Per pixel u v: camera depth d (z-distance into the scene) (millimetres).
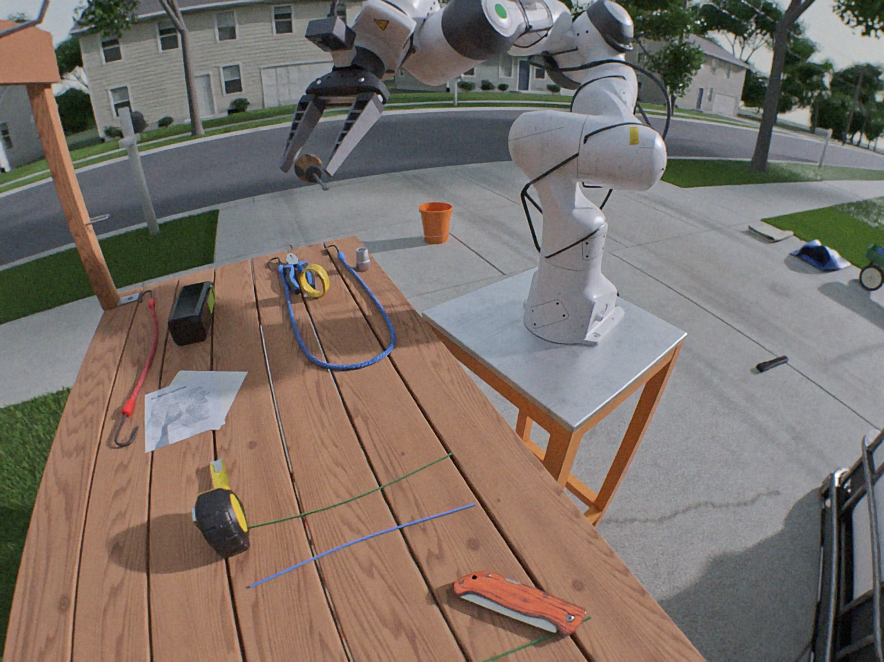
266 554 366
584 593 337
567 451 606
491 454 484
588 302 697
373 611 327
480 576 346
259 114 15573
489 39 447
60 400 1672
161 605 304
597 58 674
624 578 346
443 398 564
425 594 342
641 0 13517
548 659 288
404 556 375
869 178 10307
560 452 617
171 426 500
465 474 462
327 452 483
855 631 679
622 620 311
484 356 707
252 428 509
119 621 281
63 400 1674
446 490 442
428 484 449
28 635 242
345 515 412
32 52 417
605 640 297
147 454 457
